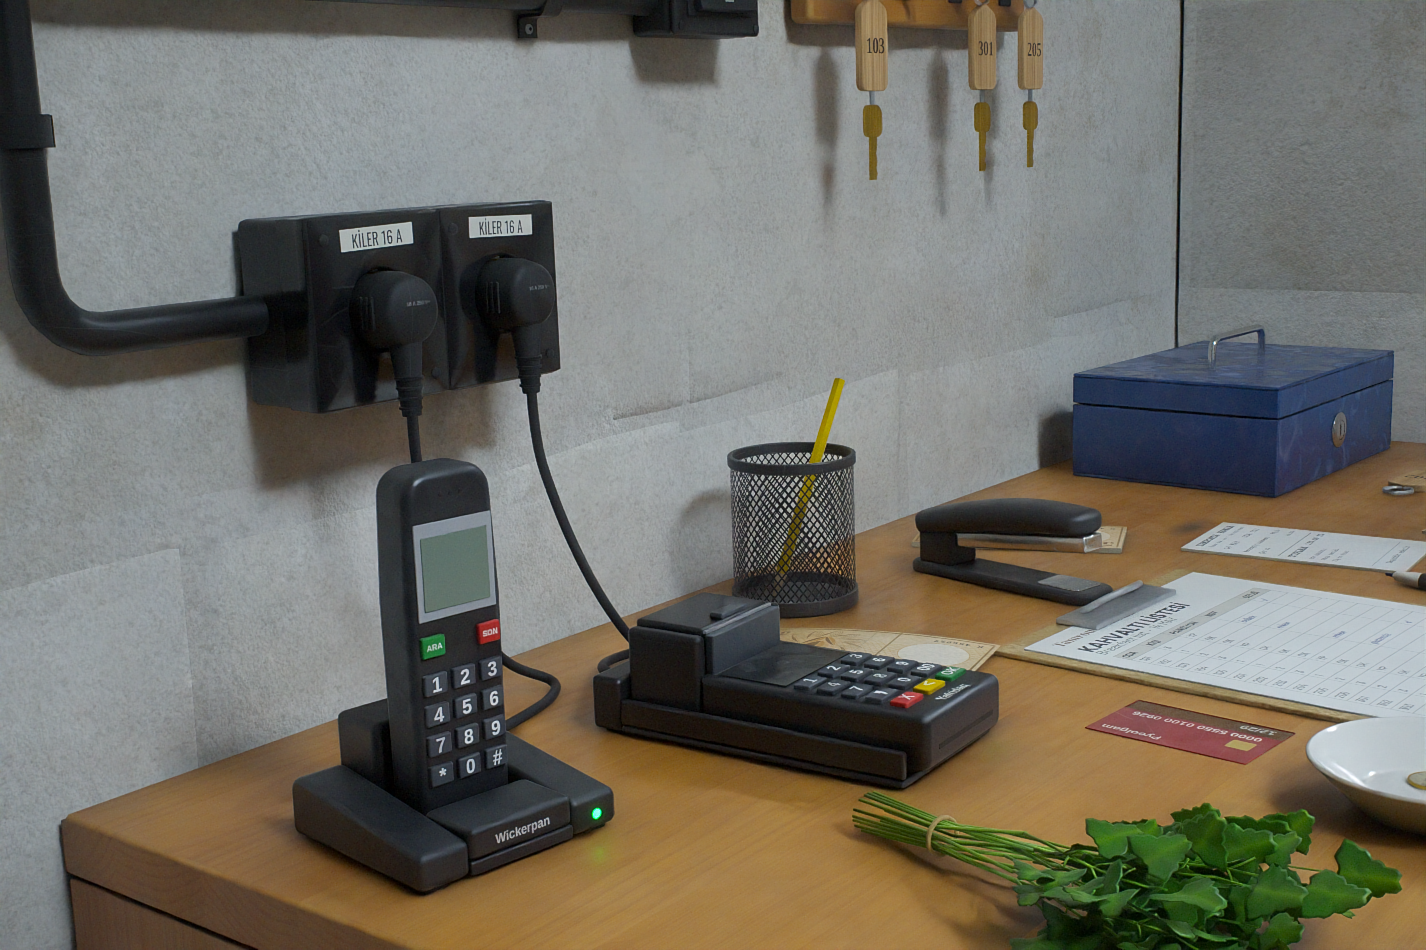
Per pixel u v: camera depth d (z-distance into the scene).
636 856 0.748
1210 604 1.085
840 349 1.293
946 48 1.370
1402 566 1.168
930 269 1.381
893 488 1.368
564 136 1.044
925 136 1.358
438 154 0.968
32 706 0.806
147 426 0.840
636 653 0.890
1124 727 0.883
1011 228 1.476
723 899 0.703
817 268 1.261
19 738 0.802
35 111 0.752
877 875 0.721
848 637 1.039
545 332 0.963
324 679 0.939
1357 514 1.330
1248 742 0.856
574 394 1.072
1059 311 1.558
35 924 0.818
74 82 0.794
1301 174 1.653
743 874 0.726
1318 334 1.669
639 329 1.114
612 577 1.116
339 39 0.908
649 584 1.145
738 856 0.744
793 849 0.750
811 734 0.831
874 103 1.210
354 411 0.938
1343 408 1.485
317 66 0.898
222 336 0.840
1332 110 1.625
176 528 0.859
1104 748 0.857
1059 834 0.756
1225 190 1.700
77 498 0.814
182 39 0.835
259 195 0.878
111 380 0.822
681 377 1.153
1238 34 1.667
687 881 0.721
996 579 1.150
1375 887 0.624
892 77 1.314
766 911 0.691
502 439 1.028
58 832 0.822
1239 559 1.209
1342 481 1.449
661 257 1.124
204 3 0.843
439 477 0.739
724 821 0.782
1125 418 1.467
